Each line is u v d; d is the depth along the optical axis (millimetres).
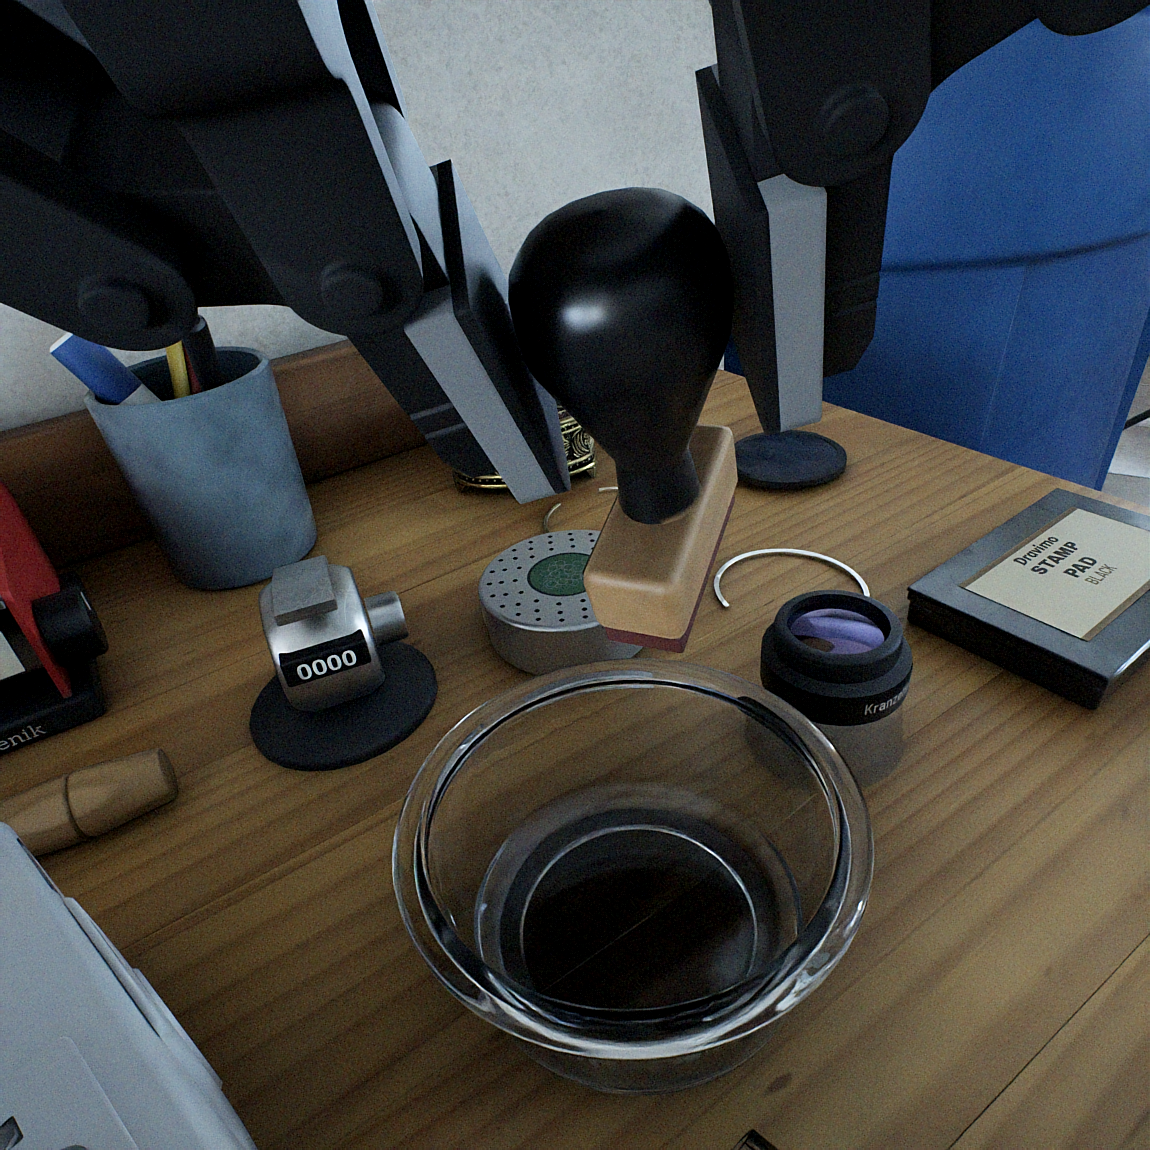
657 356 83
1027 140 536
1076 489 368
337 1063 187
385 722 274
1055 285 633
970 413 667
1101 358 701
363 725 273
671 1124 170
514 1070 182
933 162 548
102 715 302
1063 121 531
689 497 110
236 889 230
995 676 272
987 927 199
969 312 618
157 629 347
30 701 294
